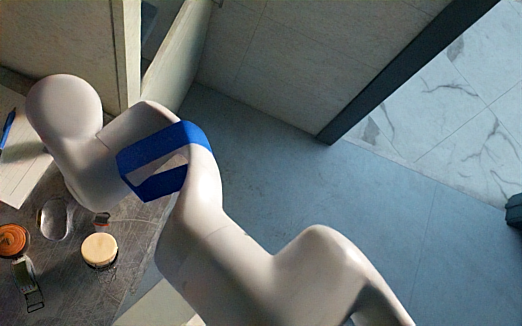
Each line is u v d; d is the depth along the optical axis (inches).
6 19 30.46
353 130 85.17
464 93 93.95
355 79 64.37
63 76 19.08
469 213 85.86
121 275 34.84
